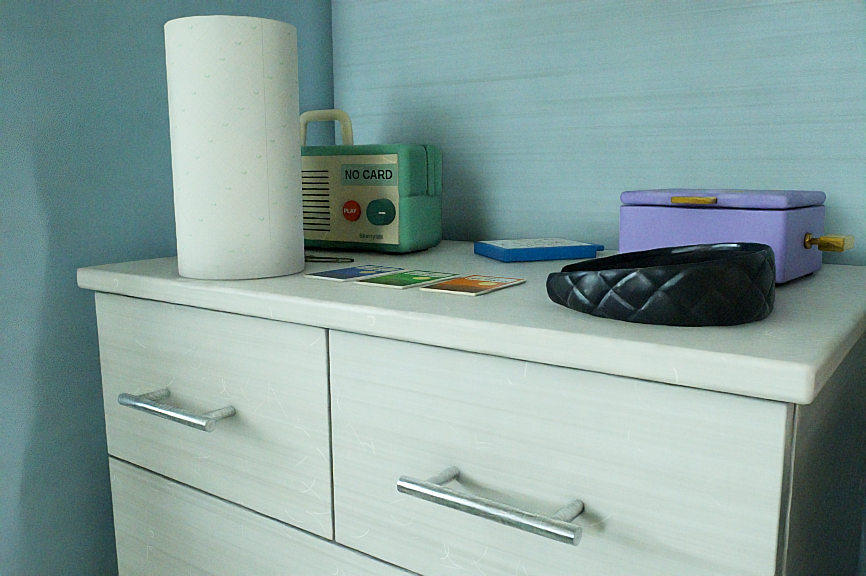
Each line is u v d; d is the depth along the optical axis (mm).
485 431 520
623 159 896
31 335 812
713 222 643
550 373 484
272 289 634
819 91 765
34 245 807
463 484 537
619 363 442
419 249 881
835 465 566
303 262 744
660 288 475
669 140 861
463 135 1024
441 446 545
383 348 565
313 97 1117
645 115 874
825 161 770
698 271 467
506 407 507
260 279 691
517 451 507
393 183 839
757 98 800
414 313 530
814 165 777
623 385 455
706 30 821
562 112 934
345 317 567
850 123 752
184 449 734
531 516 460
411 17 1048
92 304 866
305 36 1093
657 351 428
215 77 658
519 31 954
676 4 836
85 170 845
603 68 896
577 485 483
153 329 738
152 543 793
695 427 433
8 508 807
